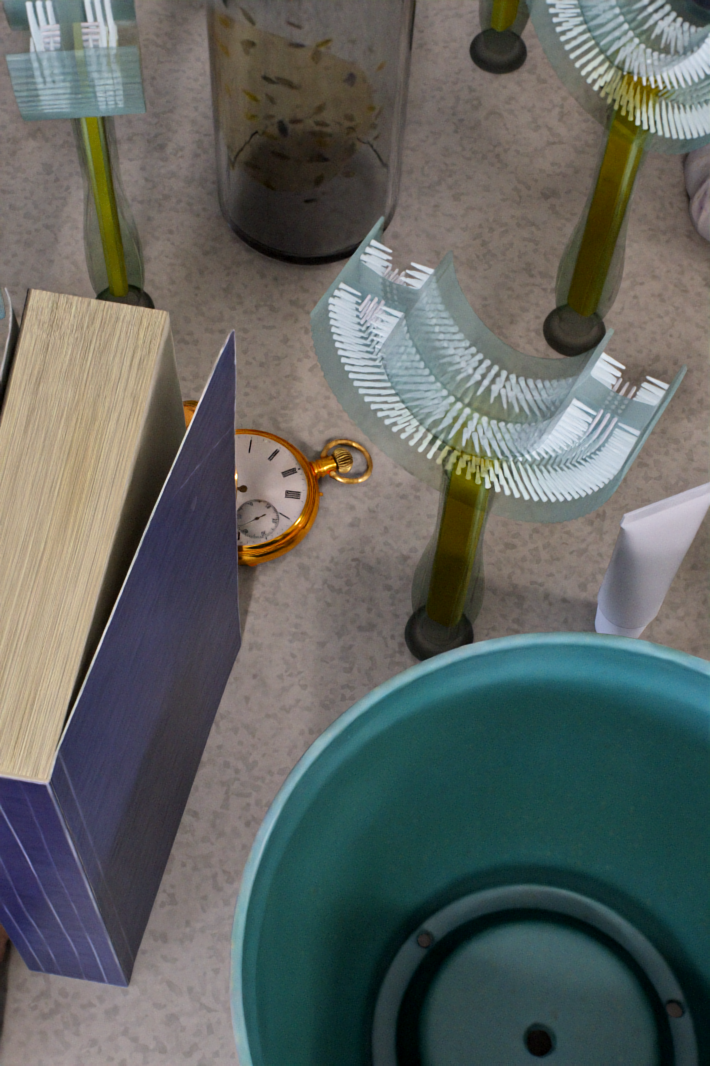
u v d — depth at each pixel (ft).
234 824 1.636
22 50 2.070
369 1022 1.528
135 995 1.559
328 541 1.779
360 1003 1.502
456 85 2.069
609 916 1.591
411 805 1.492
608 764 1.495
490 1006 1.512
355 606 1.746
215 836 1.630
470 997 1.515
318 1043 1.435
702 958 1.526
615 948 1.559
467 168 2.012
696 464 1.837
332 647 1.724
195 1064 1.534
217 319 1.902
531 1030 1.509
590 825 1.543
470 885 1.580
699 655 1.734
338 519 1.791
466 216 1.980
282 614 1.739
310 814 1.354
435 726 1.423
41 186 1.978
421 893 1.545
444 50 2.094
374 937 1.519
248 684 1.702
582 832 1.548
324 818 1.396
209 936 1.586
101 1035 1.543
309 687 1.703
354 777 1.399
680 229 1.981
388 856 1.506
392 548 1.778
